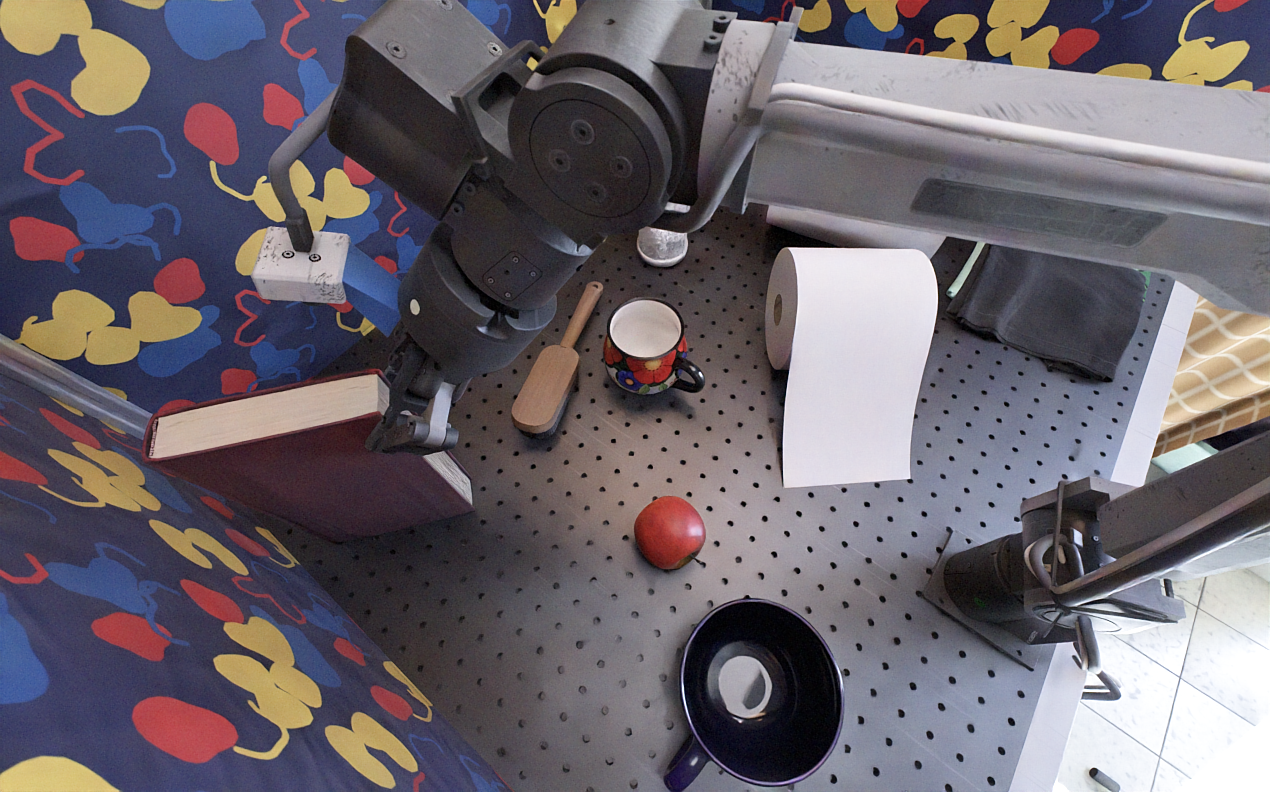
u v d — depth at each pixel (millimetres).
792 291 507
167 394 480
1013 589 390
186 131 388
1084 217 140
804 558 492
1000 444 546
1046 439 548
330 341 596
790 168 156
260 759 223
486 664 452
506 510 520
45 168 339
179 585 297
